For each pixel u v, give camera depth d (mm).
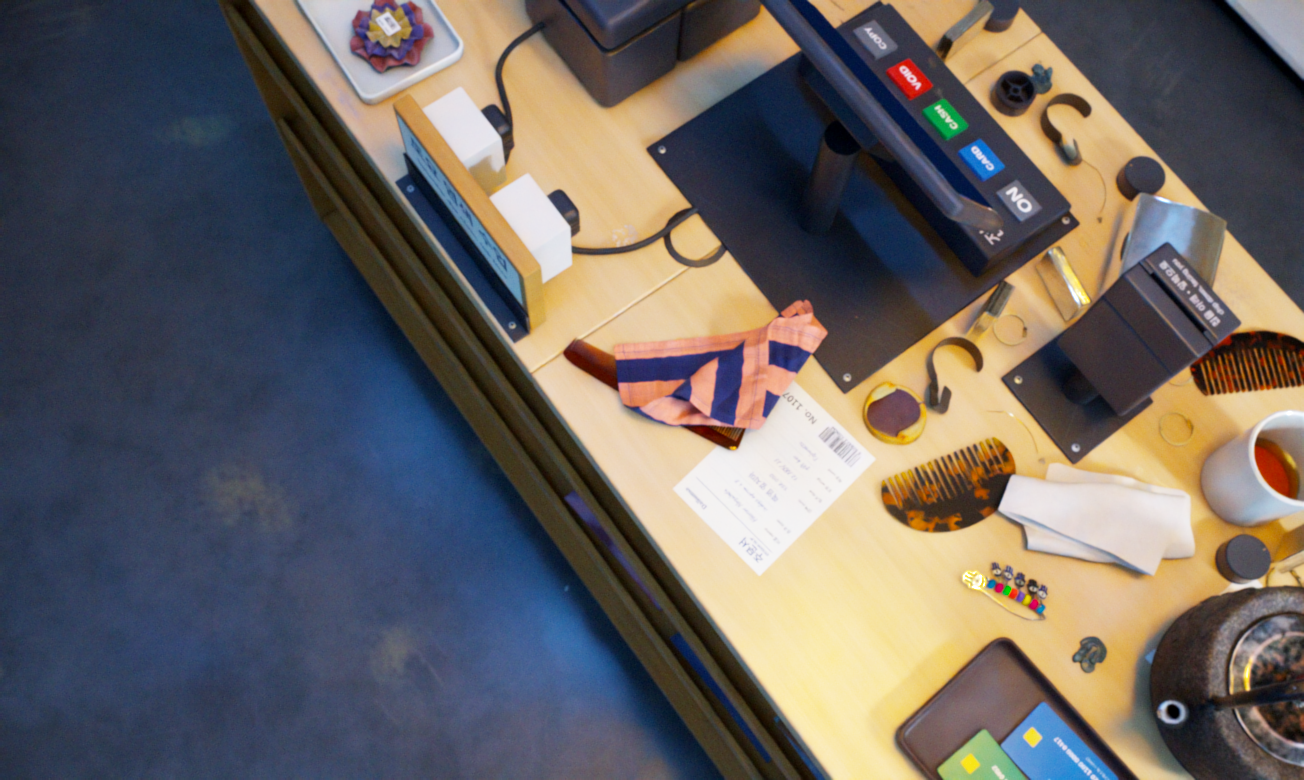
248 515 1947
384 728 1860
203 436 1982
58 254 2064
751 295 1126
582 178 1153
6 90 2151
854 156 1012
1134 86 2274
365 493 1968
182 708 1853
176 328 2035
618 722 1881
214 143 2141
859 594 1048
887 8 1200
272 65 1452
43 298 2039
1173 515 1047
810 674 1025
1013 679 1030
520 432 1619
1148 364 968
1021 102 1189
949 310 1127
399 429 2003
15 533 1919
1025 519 1062
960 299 1131
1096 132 1198
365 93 1165
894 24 1193
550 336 1104
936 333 1124
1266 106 2276
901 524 1067
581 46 1119
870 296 1127
